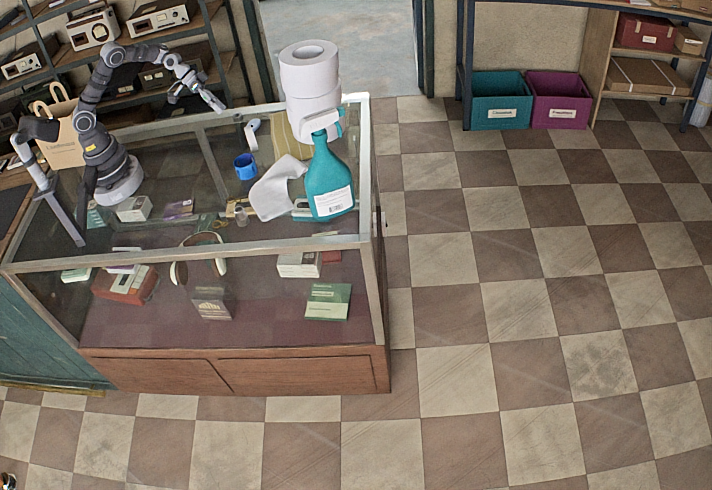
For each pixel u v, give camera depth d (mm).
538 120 2737
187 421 1775
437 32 2649
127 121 2607
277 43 3708
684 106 2866
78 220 958
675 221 2288
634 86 2509
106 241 1767
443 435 1712
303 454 1689
